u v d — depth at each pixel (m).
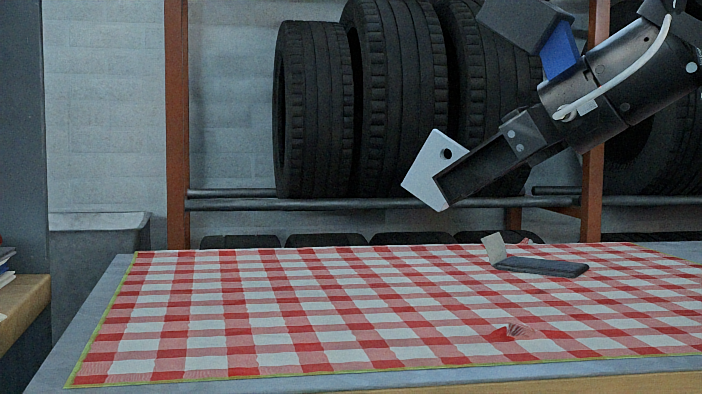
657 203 2.317
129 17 2.482
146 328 0.594
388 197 2.174
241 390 0.463
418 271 0.831
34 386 0.466
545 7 0.481
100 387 0.465
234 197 2.415
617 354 0.540
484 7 0.498
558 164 2.819
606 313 0.656
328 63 2.028
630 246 1.015
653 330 0.603
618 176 2.451
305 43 2.050
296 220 2.653
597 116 0.484
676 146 2.179
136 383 0.471
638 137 2.668
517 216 2.719
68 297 2.082
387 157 2.044
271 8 2.565
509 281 0.784
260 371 0.495
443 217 2.754
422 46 2.030
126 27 2.483
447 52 2.584
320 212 2.668
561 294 0.727
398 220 2.723
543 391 0.498
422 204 2.174
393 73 1.993
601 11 2.107
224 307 0.663
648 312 0.661
